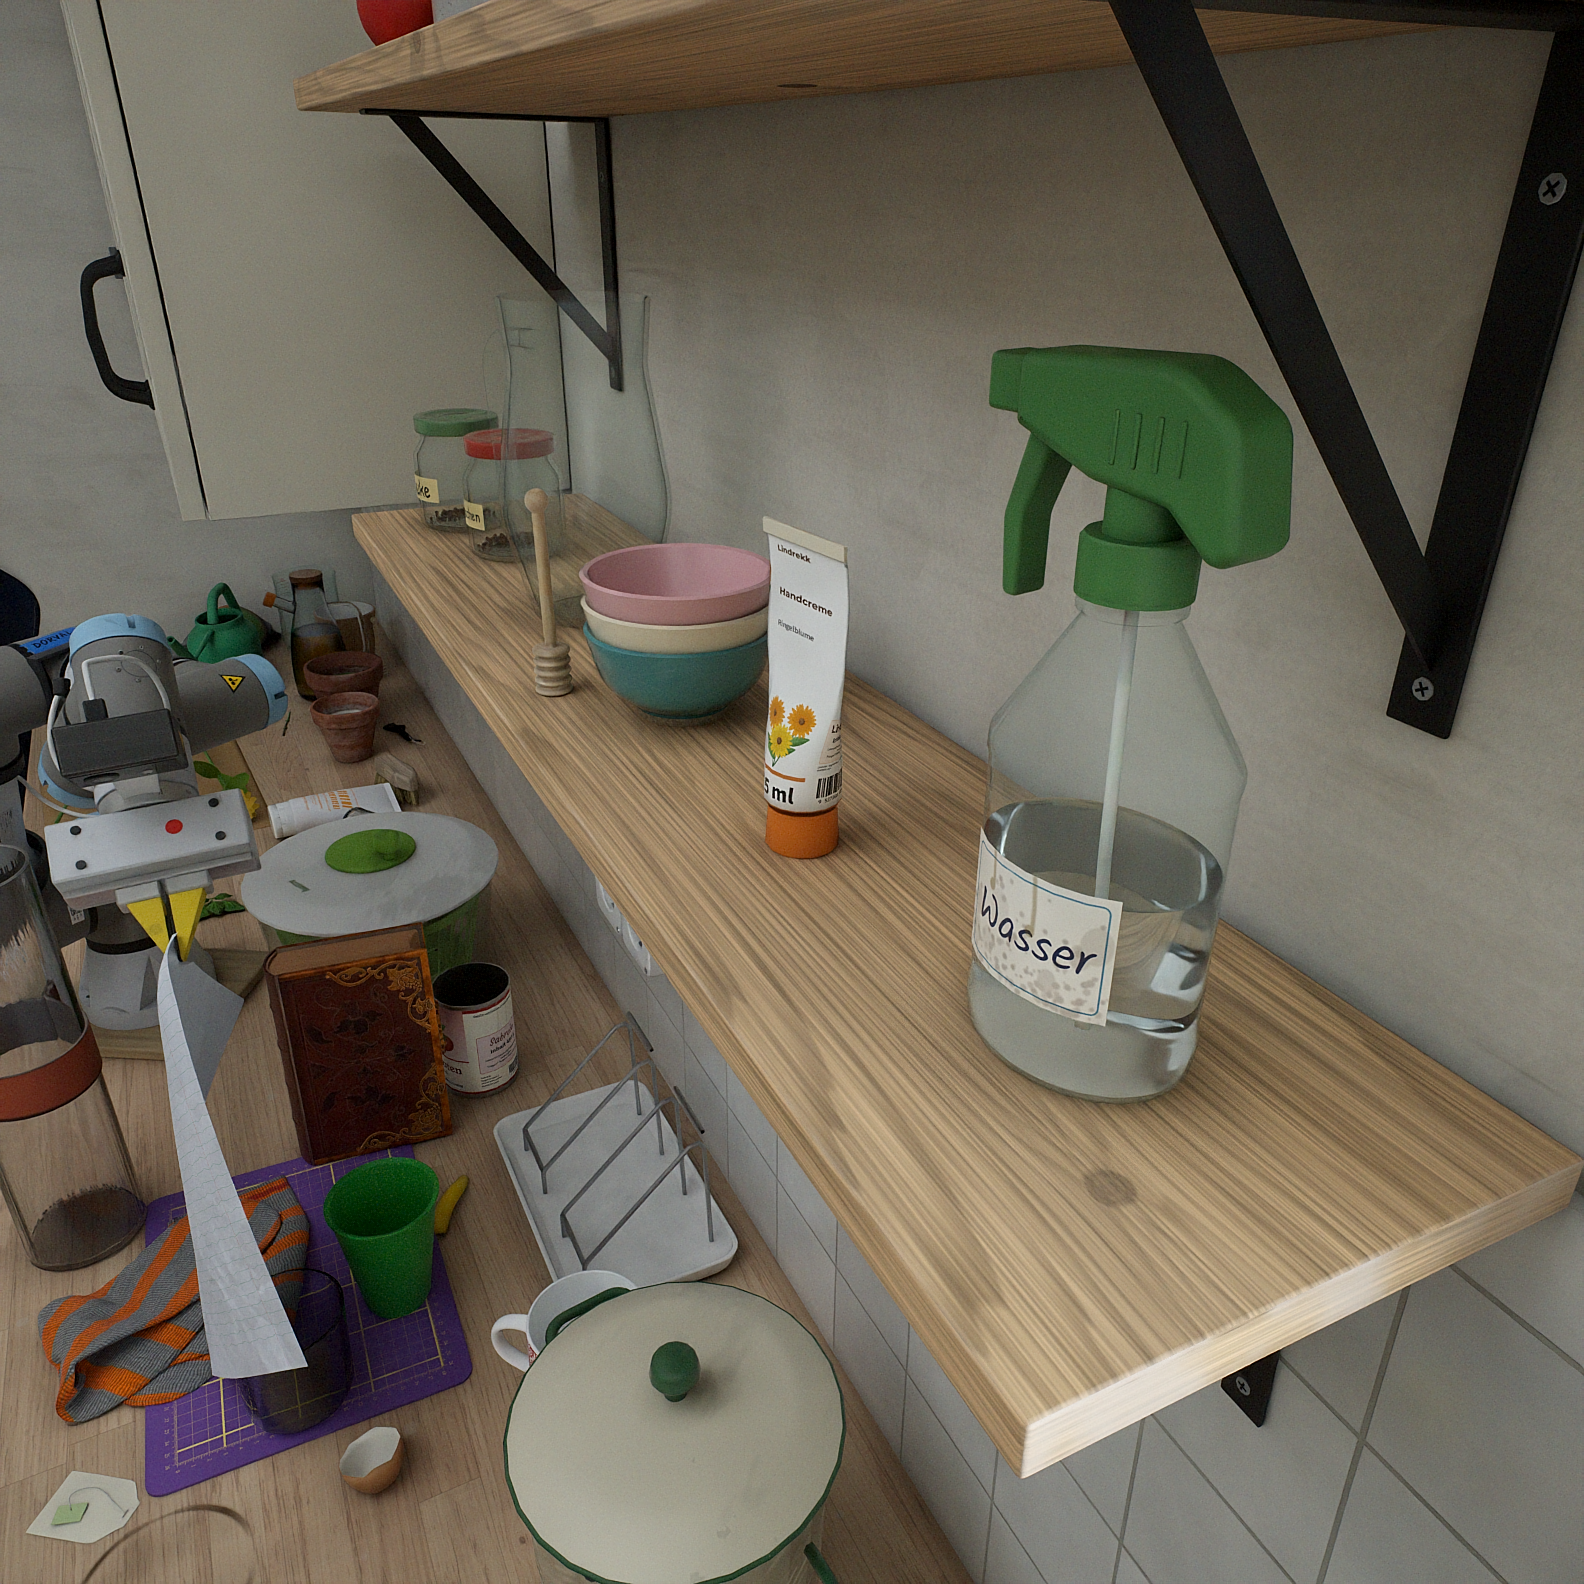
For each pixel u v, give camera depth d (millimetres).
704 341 838
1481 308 355
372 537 970
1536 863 372
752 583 656
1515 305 342
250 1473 874
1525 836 373
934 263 586
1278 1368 506
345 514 2415
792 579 490
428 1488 864
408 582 864
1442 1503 443
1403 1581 468
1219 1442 550
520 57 445
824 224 669
